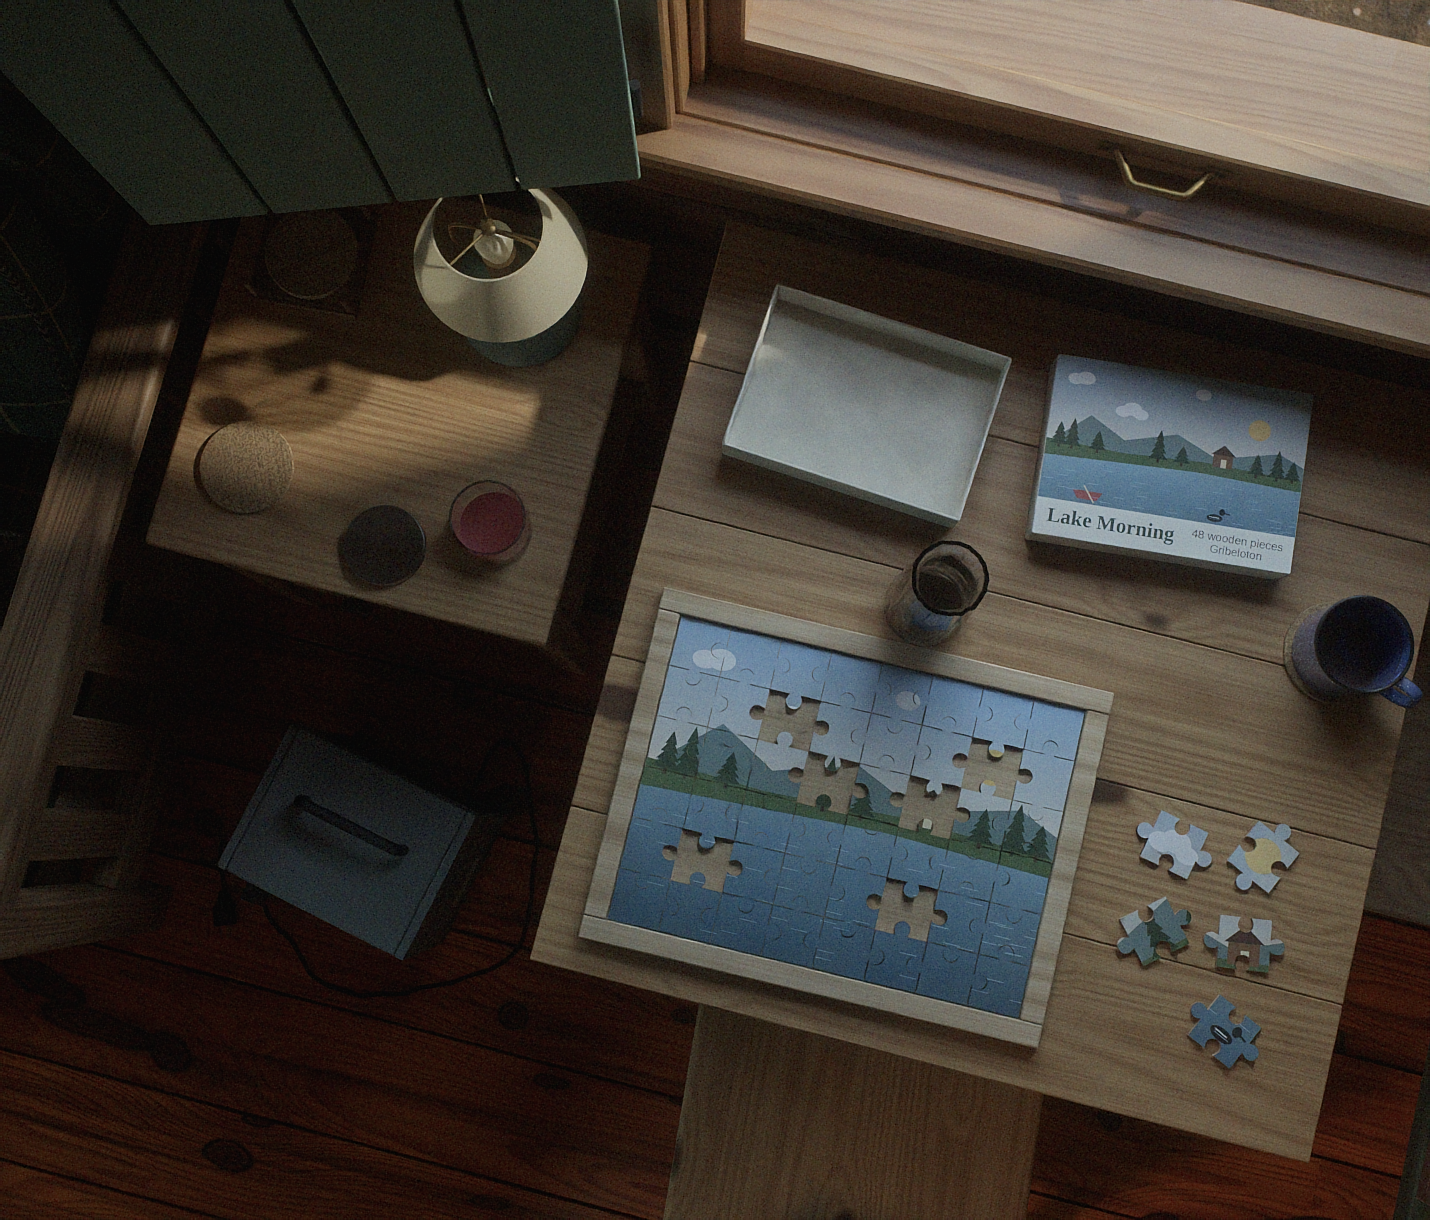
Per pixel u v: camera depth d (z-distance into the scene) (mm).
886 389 1787
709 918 1718
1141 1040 1714
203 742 2482
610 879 1718
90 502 1877
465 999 2439
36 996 2442
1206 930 1726
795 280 1804
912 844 1726
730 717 1741
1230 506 1733
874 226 1839
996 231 1633
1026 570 1768
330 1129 2419
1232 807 1739
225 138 1446
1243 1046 1708
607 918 1724
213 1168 2414
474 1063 2428
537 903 2453
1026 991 1705
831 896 1720
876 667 1746
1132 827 1738
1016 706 1741
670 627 1747
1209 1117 1705
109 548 1887
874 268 1805
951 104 1607
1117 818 1739
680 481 1780
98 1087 2427
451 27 1290
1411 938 2442
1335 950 1723
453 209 1949
